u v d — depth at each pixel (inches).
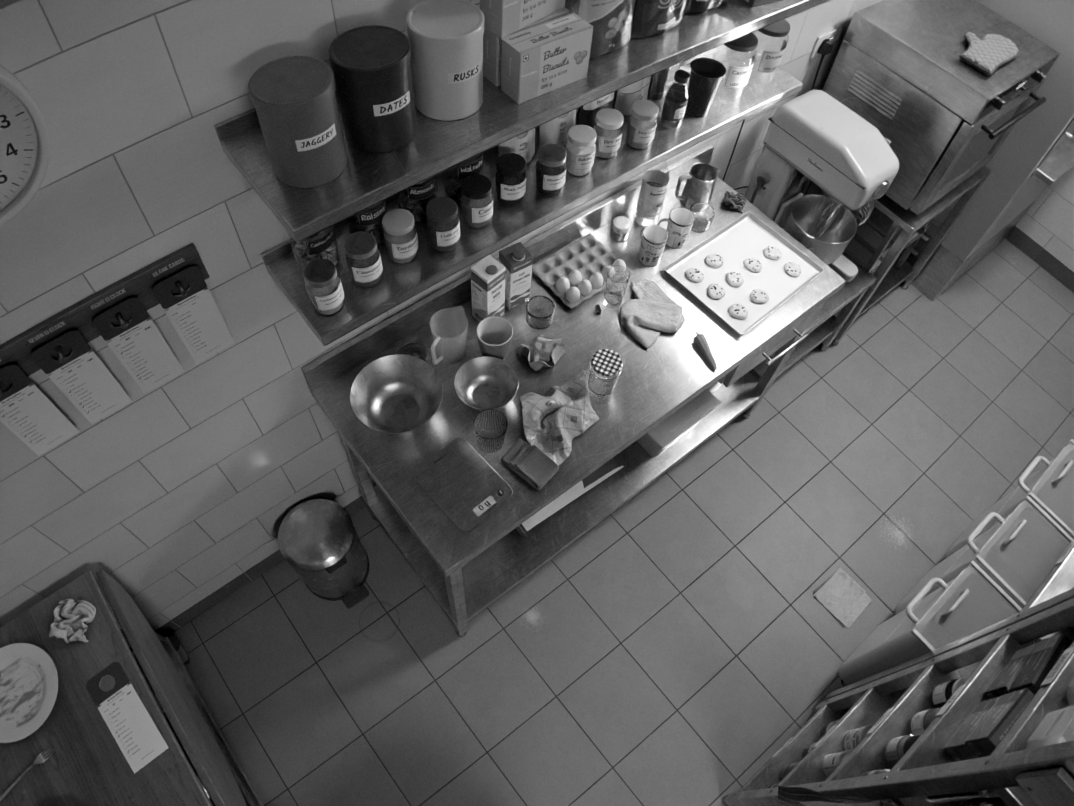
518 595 102.67
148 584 84.49
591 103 67.91
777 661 99.25
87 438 61.14
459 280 80.74
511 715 94.27
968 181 107.99
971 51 86.29
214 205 53.03
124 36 39.56
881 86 93.84
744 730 94.34
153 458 69.07
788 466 115.16
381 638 98.63
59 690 65.02
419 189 59.89
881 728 64.78
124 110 42.95
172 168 48.36
